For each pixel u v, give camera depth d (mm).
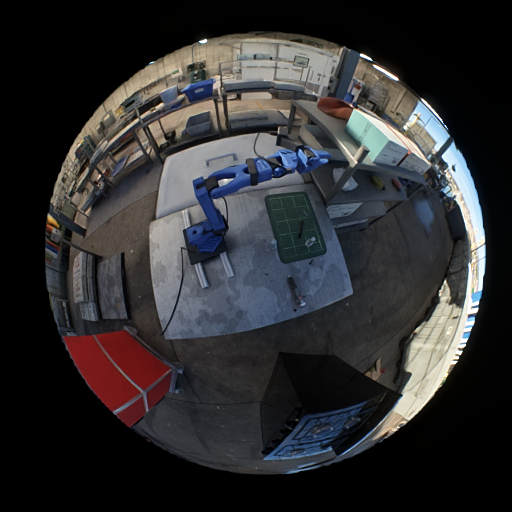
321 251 534
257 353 1186
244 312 473
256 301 484
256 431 837
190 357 1116
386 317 1308
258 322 468
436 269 1554
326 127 412
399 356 1148
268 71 1410
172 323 441
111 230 1351
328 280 513
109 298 1059
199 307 466
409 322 1287
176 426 651
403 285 1418
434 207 2085
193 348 1147
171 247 507
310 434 262
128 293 1196
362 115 278
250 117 1511
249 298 485
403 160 367
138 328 1113
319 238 545
